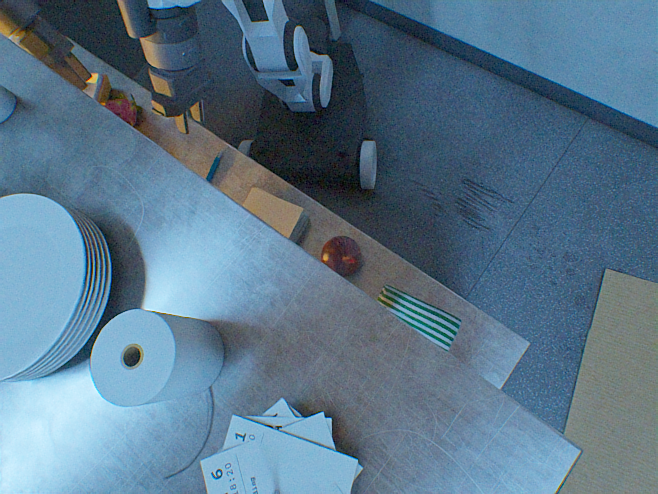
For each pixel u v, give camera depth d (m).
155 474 0.335
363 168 1.617
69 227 0.364
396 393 0.318
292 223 0.780
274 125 1.763
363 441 0.313
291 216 0.784
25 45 0.777
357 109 1.709
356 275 0.777
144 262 0.389
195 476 0.328
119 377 0.280
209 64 2.138
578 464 1.377
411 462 0.303
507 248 1.614
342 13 2.069
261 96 2.023
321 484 0.289
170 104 0.659
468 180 1.716
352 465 0.288
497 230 1.640
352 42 2.010
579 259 1.555
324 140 1.680
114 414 0.354
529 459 0.290
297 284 0.356
